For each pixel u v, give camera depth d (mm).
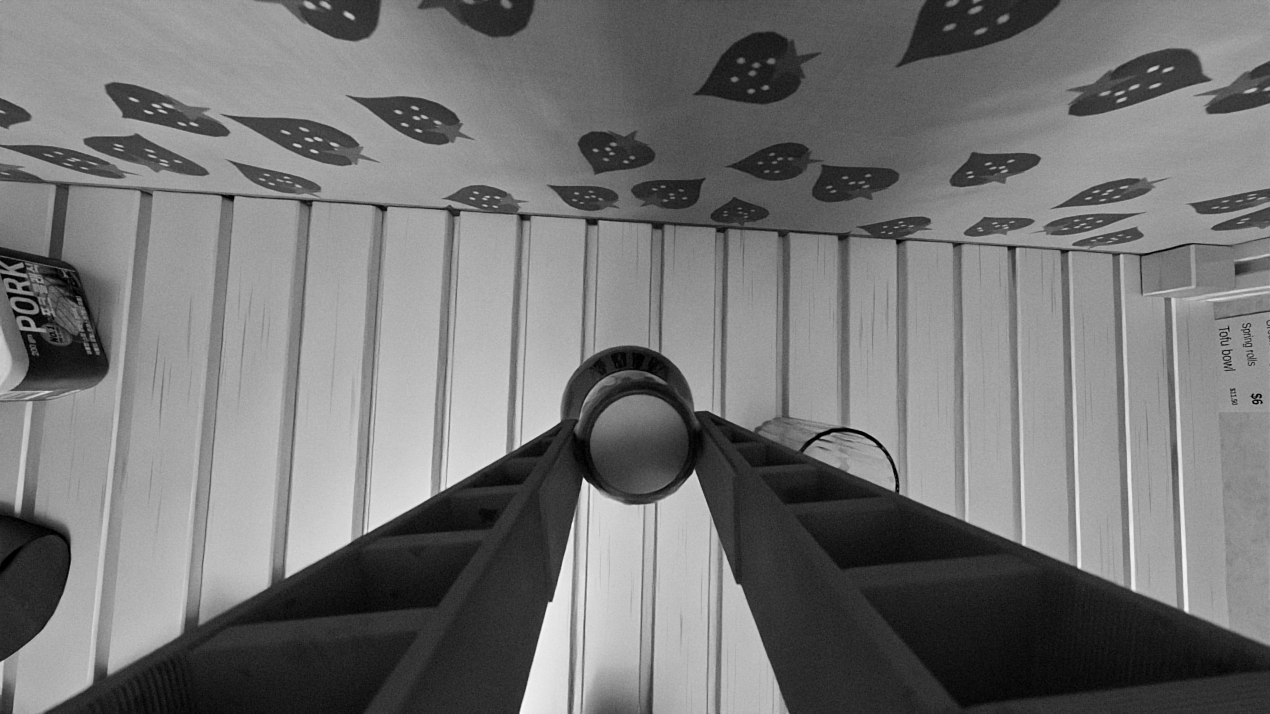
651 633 333
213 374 304
